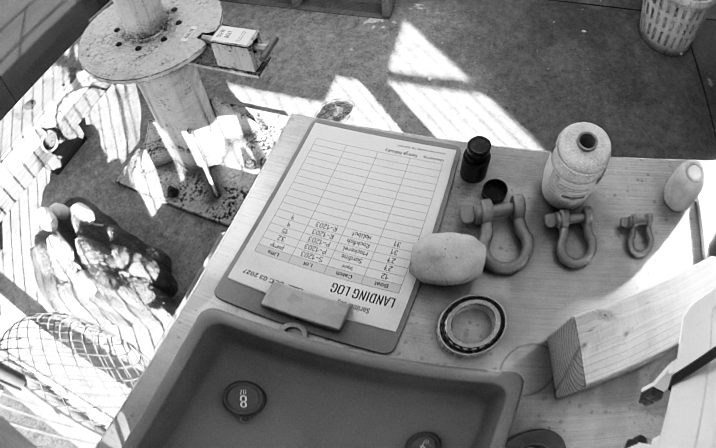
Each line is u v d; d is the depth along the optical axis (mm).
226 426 340
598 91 1672
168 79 1448
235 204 1562
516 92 1784
